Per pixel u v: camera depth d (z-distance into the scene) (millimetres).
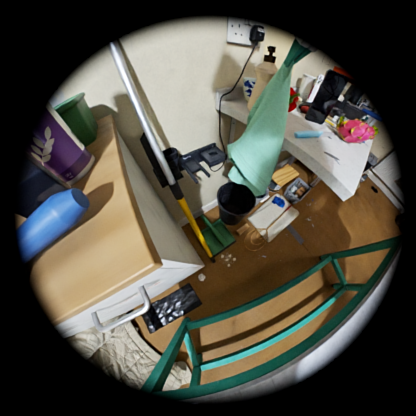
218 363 445
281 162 1217
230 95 347
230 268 829
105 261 70
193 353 474
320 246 868
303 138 247
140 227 84
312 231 935
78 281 61
